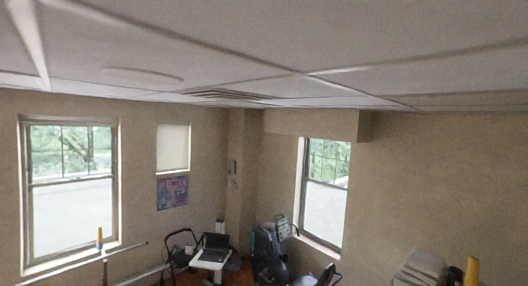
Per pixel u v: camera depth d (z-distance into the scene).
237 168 3.952
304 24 0.350
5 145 2.269
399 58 0.494
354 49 0.453
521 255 1.834
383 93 1.049
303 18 0.329
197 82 1.040
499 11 0.288
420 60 0.485
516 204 1.838
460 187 2.071
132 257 3.183
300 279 2.850
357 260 2.802
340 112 2.475
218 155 4.032
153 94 1.813
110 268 3.008
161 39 0.458
